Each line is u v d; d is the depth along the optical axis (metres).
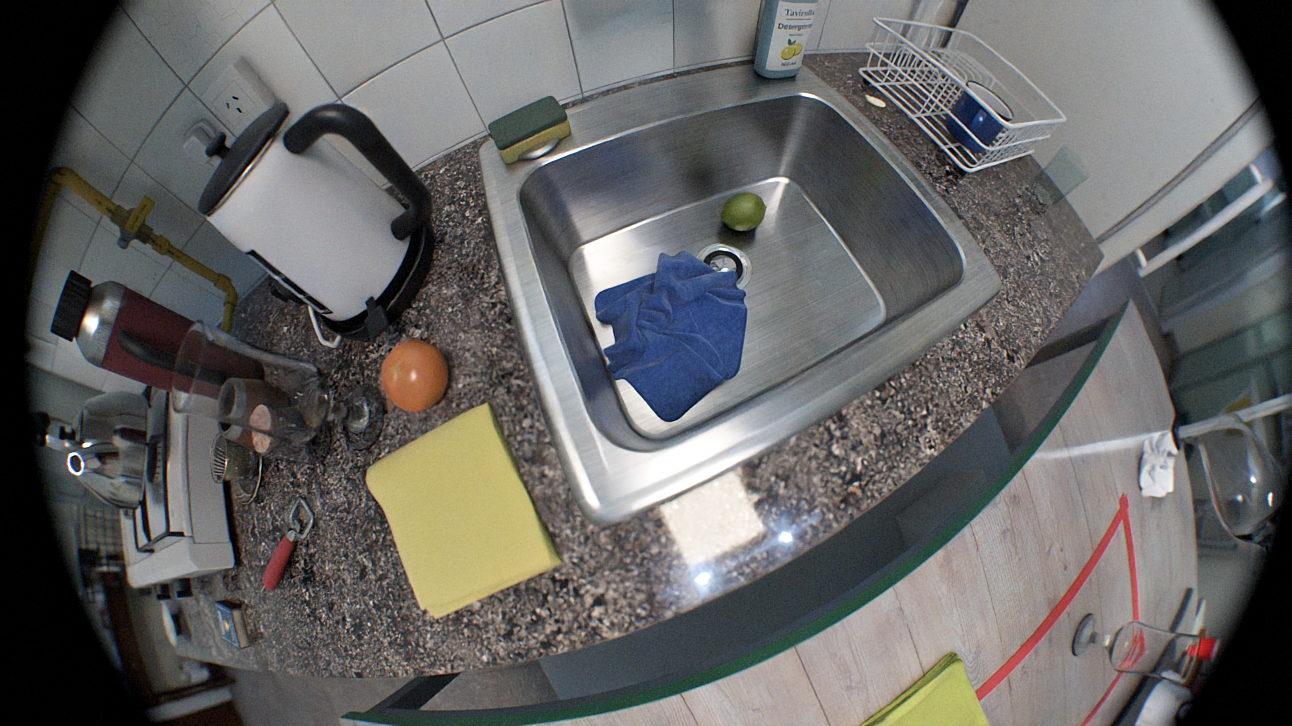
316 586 0.207
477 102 0.366
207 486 0.192
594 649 0.693
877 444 0.259
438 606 0.208
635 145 0.412
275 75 0.173
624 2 0.324
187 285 0.242
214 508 0.190
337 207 0.210
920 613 0.236
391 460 0.242
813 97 0.422
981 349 0.284
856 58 0.482
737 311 0.471
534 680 0.811
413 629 0.204
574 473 0.256
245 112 0.160
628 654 0.689
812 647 0.236
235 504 0.226
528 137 0.359
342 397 0.282
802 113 0.452
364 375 0.290
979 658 0.201
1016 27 0.303
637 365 0.435
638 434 0.428
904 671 0.213
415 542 0.223
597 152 0.397
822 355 0.463
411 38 0.247
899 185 0.376
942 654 0.213
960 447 0.838
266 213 0.153
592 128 0.393
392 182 0.225
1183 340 0.926
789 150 0.520
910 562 0.272
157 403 0.194
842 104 0.414
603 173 0.431
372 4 0.187
